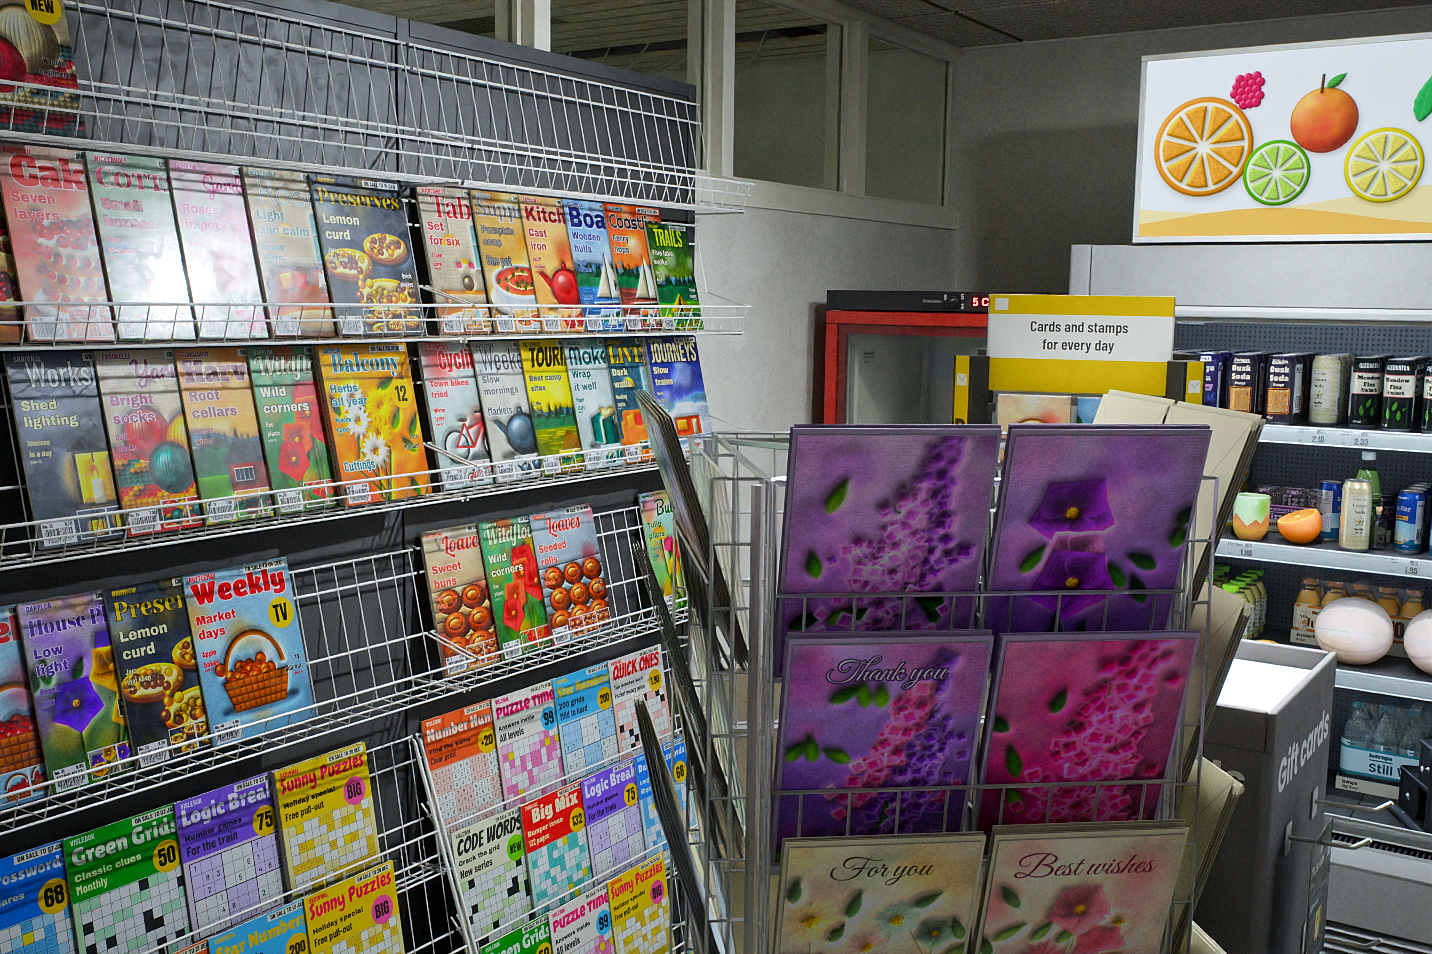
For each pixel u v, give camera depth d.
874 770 0.921
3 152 1.943
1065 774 0.941
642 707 1.190
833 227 3.993
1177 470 0.895
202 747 2.230
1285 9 3.916
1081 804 0.954
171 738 2.187
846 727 0.903
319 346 2.414
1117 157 4.349
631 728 3.245
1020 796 0.945
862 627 0.921
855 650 0.878
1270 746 1.279
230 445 2.256
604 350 3.070
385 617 2.639
